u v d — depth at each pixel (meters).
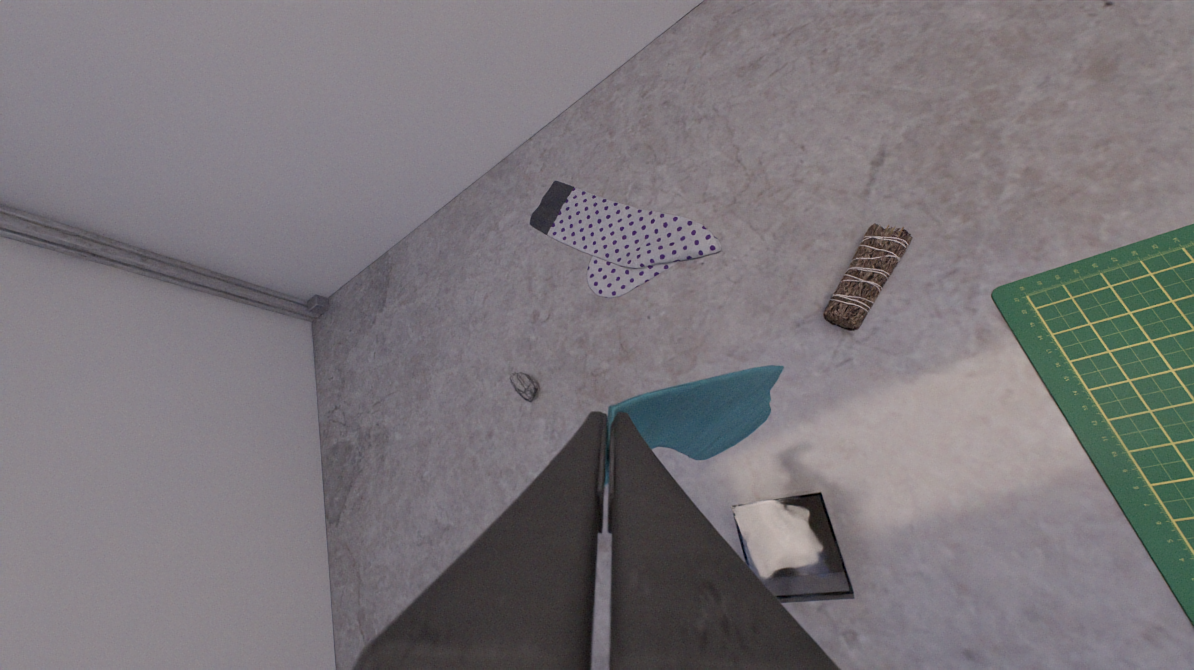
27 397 0.531
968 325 0.407
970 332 0.405
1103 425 0.350
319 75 0.565
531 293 0.664
